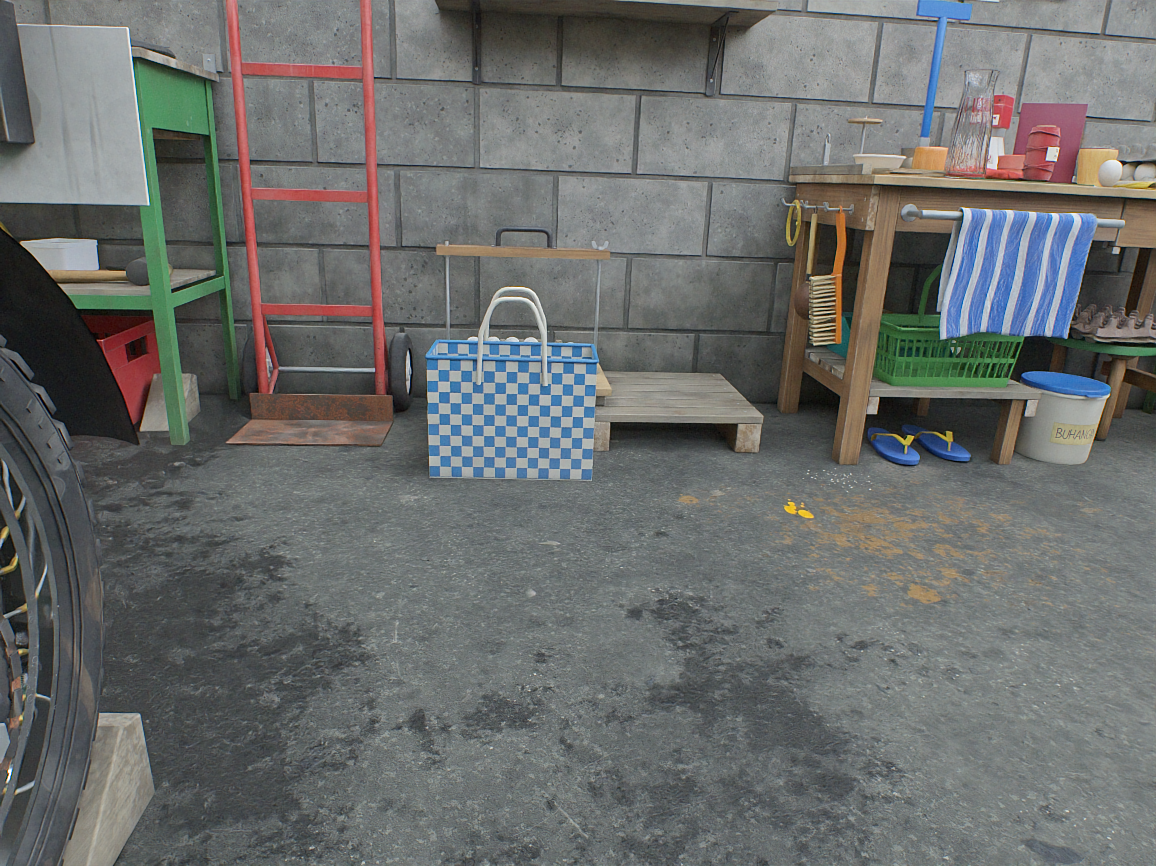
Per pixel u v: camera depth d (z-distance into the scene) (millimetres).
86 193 595
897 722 881
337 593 1108
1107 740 860
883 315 1804
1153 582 1227
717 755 821
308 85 1827
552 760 805
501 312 2032
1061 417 1734
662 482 1569
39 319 603
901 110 1944
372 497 1441
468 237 1964
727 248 2023
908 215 1537
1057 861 698
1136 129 2001
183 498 1403
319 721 848
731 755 822
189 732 821
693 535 1337
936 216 1464
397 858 680
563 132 1901
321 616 1049
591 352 1630
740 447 1756
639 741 838
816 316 1675
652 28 1840
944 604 1141
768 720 878
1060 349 2018
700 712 888
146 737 810
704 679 948
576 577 1181
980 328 1538
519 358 1474
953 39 1897
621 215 1975
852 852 704
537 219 1963
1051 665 998
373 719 855
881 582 1199
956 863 694
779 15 1856
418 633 1020
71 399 666
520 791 762
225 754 793
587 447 1539
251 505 1386
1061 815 752
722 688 932
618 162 1933
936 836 724
